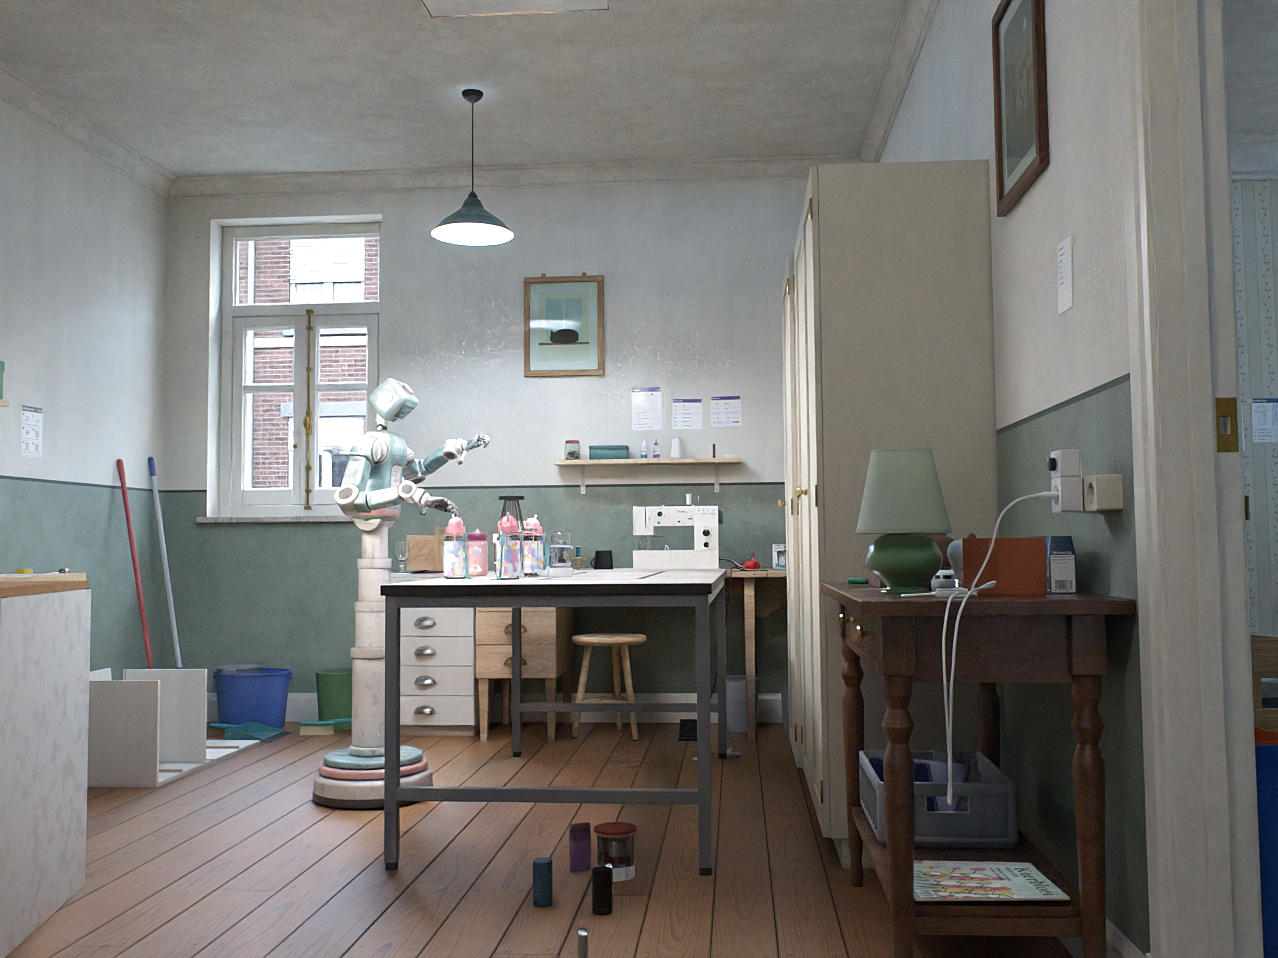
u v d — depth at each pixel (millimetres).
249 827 3607
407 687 5291
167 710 4624
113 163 5479
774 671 5629
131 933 2624
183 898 2882
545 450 5783
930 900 2124
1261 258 5566
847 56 4534
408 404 4057
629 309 5793
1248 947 1855
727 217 5782
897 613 2079
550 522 5759
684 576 3706
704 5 4093
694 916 2706
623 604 3098
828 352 3170
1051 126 2546
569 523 5751
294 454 6029
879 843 2572
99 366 5346
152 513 5813
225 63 4546
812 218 3197
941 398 3139
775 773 4373
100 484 5341
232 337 6081
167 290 5989
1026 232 2775
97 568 5306
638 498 5732
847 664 2957
